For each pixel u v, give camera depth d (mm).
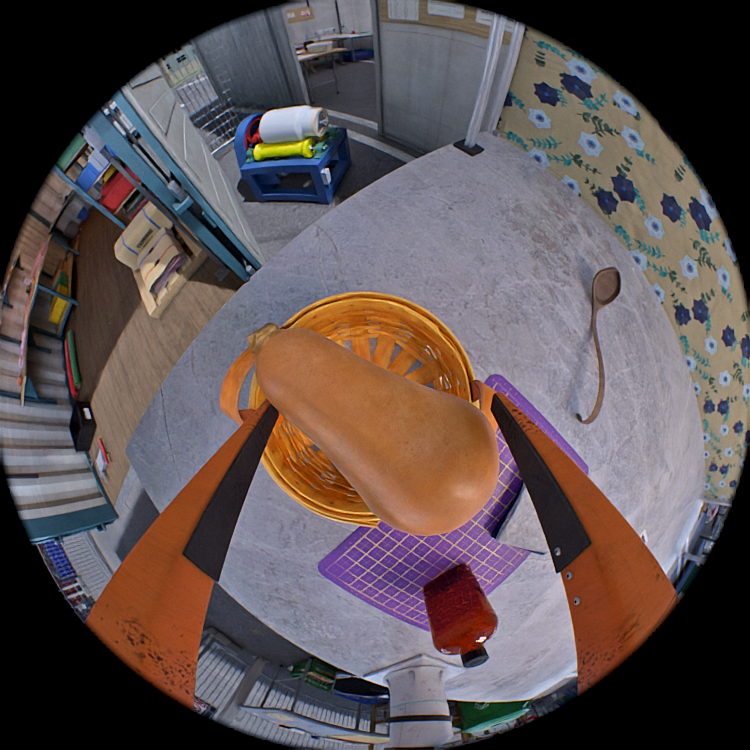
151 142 271
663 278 336
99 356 1409
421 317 288
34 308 860
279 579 363
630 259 411
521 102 301
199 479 62
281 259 433
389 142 1507
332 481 358
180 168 445
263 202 1468
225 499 63
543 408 383
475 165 451
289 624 345
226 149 1628
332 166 1485
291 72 1054
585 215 429
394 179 449
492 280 413
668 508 311
